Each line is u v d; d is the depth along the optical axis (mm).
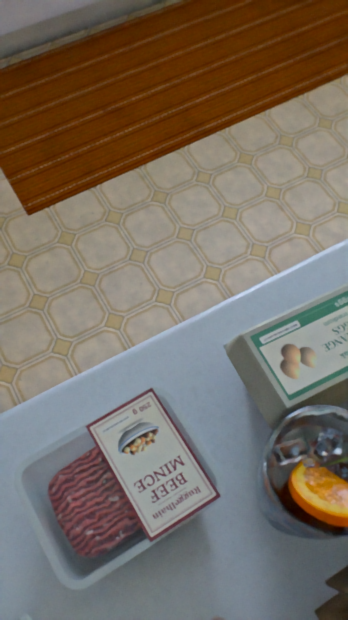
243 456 543
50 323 1620
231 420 559
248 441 549
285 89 2043
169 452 496
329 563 500
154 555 503
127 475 487
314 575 496
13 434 552
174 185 1849
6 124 1964
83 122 1969
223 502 523
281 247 1739
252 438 550
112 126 1960
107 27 2203
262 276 1692
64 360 1569
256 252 1731
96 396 570
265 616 481
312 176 1866
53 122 1968
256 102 2013
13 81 2060
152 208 1806
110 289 1671
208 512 519
